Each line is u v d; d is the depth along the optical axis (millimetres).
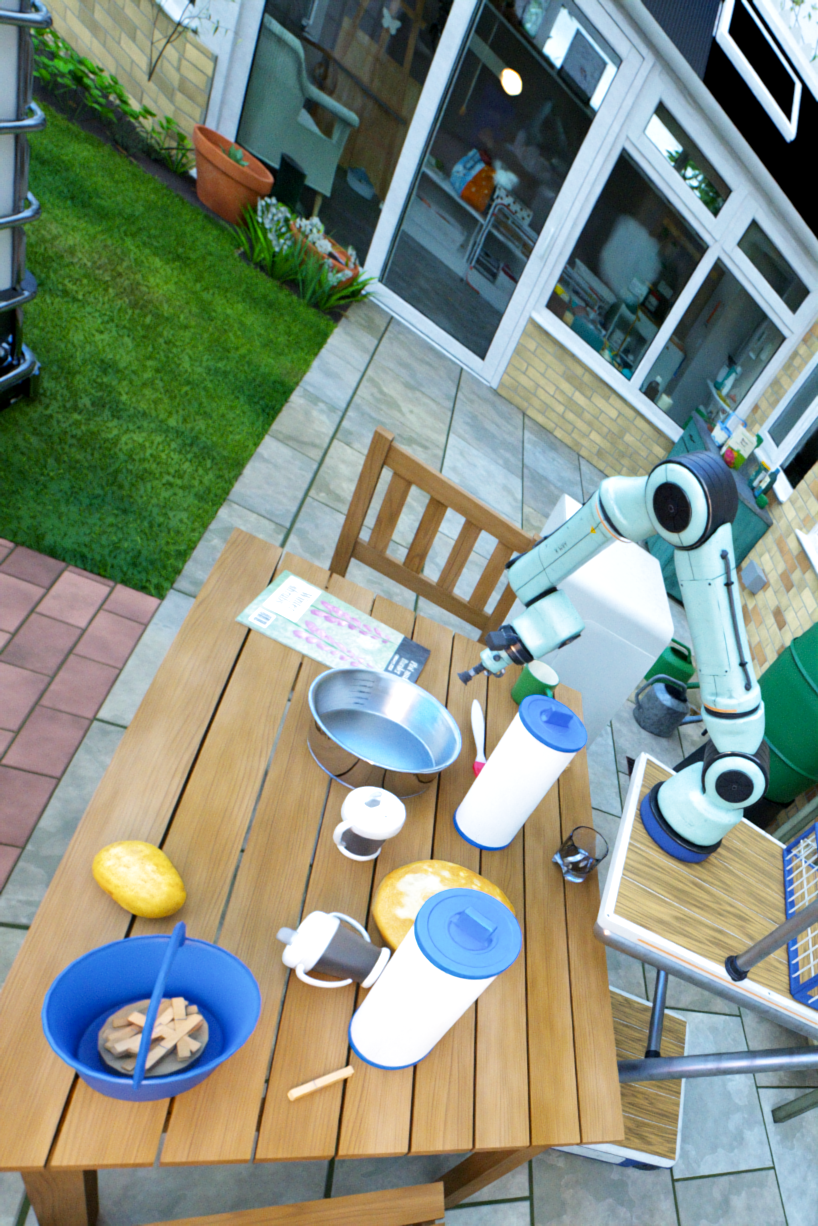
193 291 2412
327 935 761
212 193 2790
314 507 2269
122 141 2568
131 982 626
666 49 2978
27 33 1118
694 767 1100
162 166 2746
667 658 3293
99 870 648
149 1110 613
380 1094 780
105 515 1640
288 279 3009
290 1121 697
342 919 828
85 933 648
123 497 1694
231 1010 673
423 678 1226
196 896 746
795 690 2451
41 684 1324
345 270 3045
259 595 1042
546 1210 1528
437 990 662
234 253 2806
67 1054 516
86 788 1292
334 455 2519
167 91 2702
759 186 3595
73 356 1824
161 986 516
